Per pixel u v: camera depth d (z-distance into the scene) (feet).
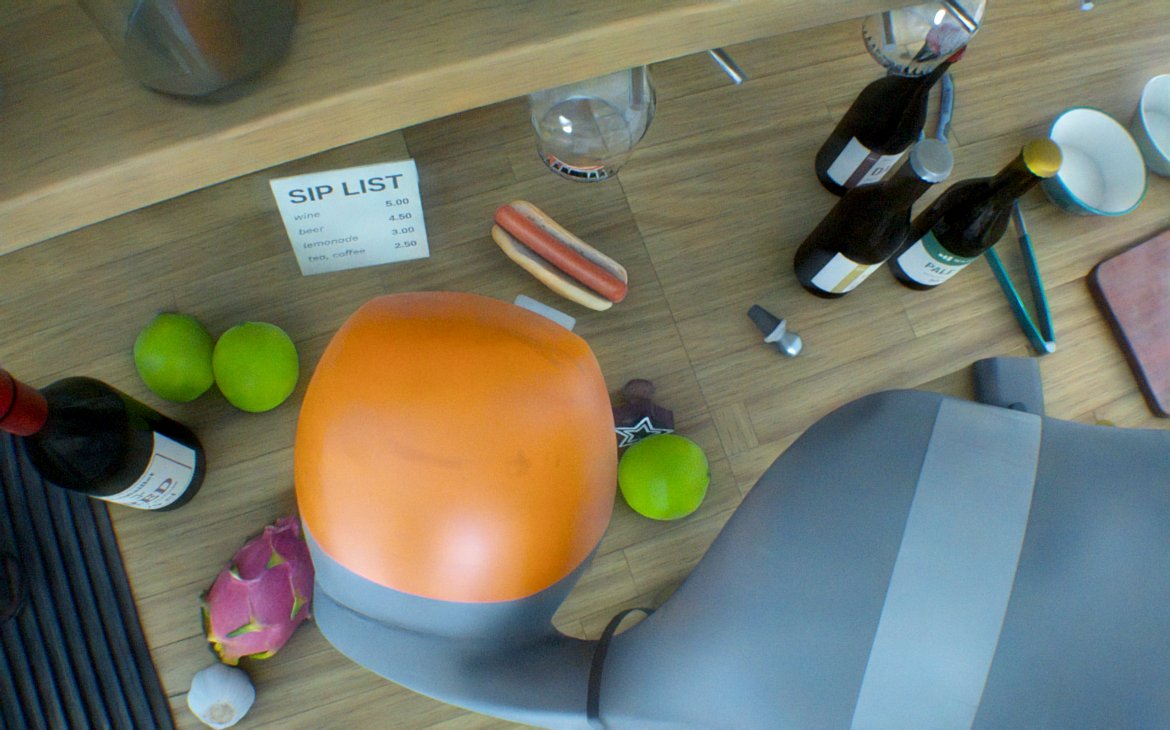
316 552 1.109
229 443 2.348
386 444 0.970
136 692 2.120
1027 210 2.829
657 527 2.428
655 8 1.010
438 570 1.031
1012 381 2.544
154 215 2.483
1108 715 0.748
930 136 2.853
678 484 2.248
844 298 2.665
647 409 2.341
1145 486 0.812
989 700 0.766
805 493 0.889
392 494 0.985
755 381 2.566
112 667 2.128
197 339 2.224
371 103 0.965
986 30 3.004
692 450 2.297
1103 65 3.039
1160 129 2.975
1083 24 3.078
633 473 2.289
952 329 2.683
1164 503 0.799
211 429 2.351
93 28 0.926
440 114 1.043
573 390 1.021
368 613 1.093
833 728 0.852
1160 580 0.763
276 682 2.205
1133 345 2.693
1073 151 2.893
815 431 0.973
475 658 1.102
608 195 2.661
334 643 1.128
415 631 1.086
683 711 0.947
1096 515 0.792
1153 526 0.786
